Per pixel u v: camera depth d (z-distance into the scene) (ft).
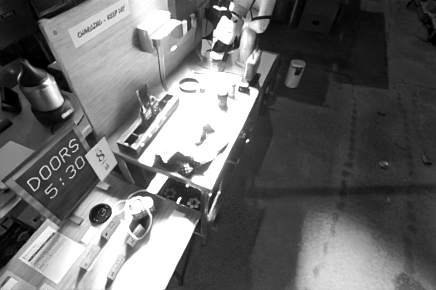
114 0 2.948
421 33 12.288
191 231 3.234
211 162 3.433
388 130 7.919
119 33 3.208
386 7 14.307
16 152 3.300
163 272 2.908
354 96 9.017
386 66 10.337
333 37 11.927
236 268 5.248
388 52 11.078
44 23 2.302
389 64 10.438
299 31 12.361
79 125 3.718
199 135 3.629
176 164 3.425
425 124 8.106
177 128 3.876
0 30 7.118
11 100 3.844
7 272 2.897
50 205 2.940
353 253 5.459
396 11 14.023
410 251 5.493
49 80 3.393
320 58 10.720
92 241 3.137
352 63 10.474
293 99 8.904
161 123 3.839
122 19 3.174
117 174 5.890
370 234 5.736
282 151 7.334
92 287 2.803
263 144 7.508
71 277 2.869
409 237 5.668
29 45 10.233
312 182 6.642
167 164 3.377
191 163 3.312
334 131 7.878
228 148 3.617
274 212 6.077
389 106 8.681
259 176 6.758
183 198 5.318
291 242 5.608
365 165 7.017
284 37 11.944
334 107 8.632
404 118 8.239
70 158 2.986
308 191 6.463
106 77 3.257
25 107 3.976
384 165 6.905
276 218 5.977
